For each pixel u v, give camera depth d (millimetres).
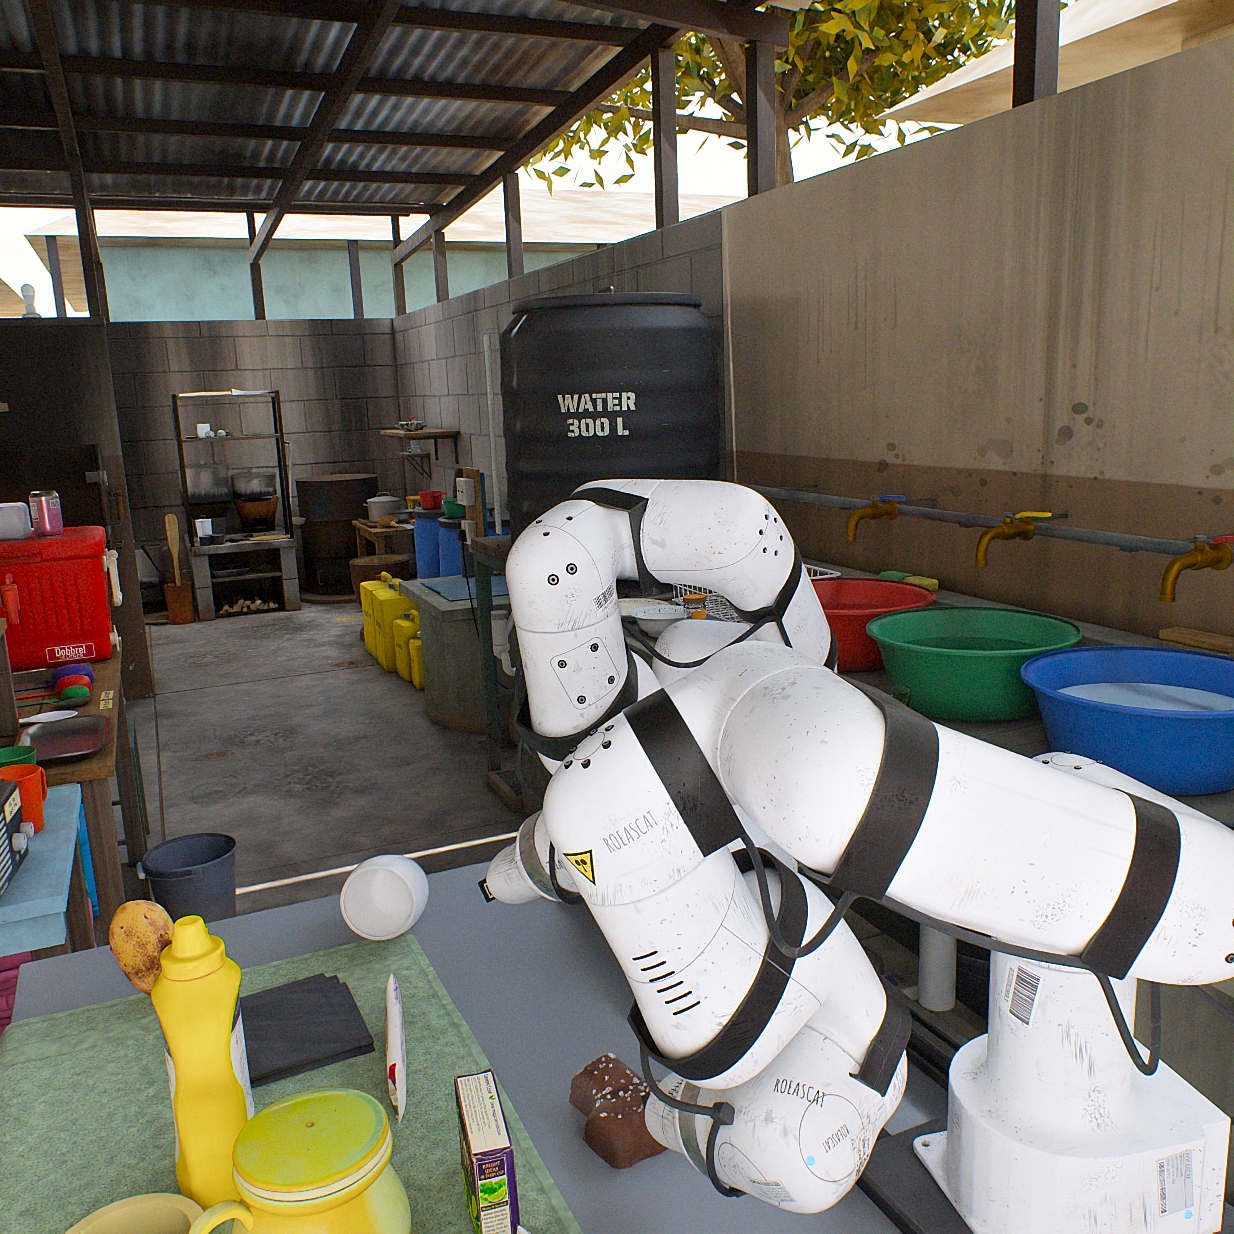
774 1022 562
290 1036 921
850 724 450
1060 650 1903
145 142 5417
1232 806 1584
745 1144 588
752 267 3485
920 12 8041
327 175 6049
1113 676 1904
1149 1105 637
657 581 840
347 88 4265
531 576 766
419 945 1073
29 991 1024
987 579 2667
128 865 3130
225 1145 722
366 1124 645
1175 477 2146
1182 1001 1459
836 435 3173
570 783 535
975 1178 639
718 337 3742
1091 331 2291
